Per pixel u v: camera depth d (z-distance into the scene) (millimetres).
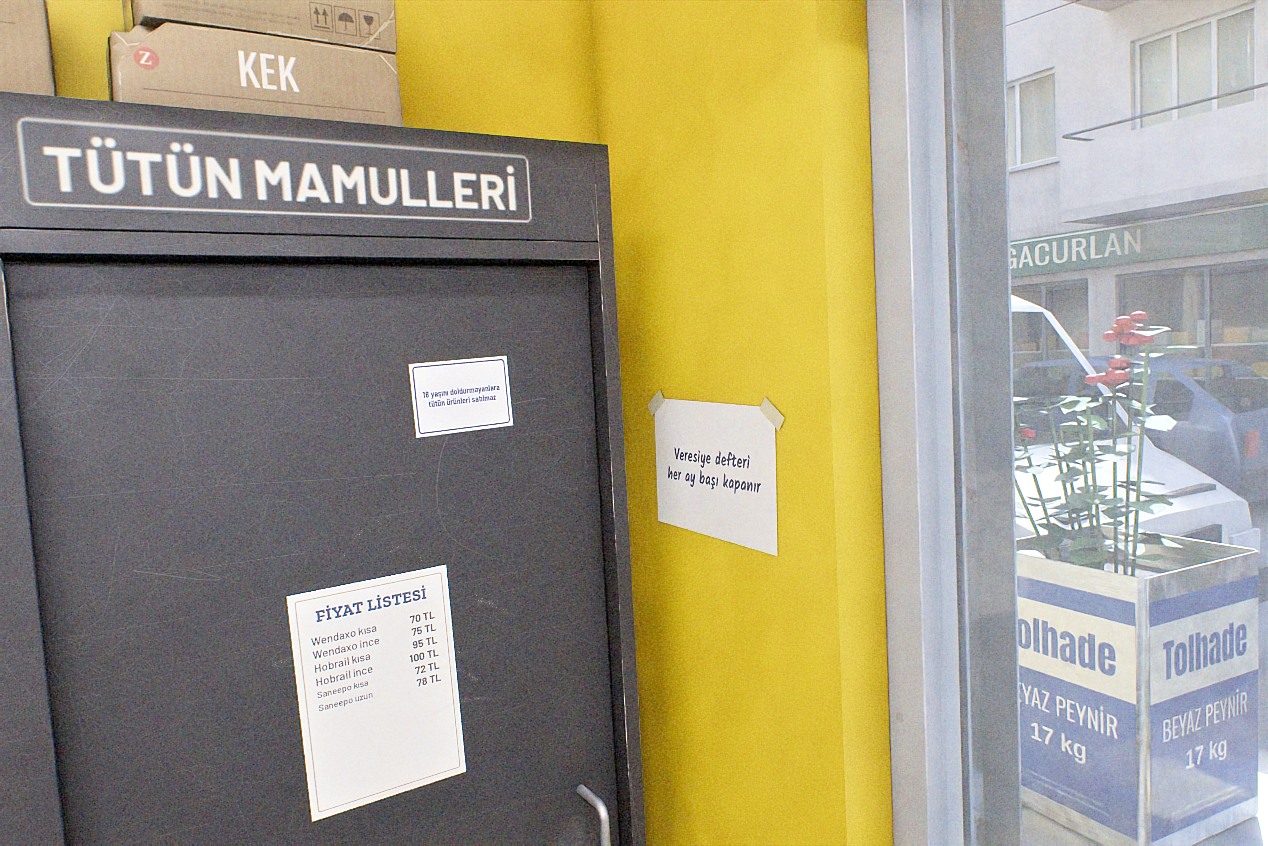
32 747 685
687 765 1081
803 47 809
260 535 783
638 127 1052
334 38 816
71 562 710
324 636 814
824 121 801
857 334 832
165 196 714
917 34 793
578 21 1114
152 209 709
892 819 882
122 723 733
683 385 1018
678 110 981
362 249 796
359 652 831
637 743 968
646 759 1165
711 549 999
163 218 714
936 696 840
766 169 866
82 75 846
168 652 749
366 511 830
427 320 853
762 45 856
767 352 888
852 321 828
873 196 832
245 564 777
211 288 755
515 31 1071
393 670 848
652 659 1130
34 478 695
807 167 818
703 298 972
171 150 715
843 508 831
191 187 723
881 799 873
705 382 982
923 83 799
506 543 904
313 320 799
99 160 689
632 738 964
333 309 807
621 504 946
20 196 664
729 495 960
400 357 841
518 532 910
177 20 747
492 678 902
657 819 1154
